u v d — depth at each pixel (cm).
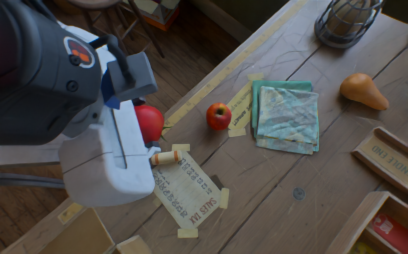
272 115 59.1
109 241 40.2
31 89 14.1
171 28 181.9
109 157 20.4
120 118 25.4
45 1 188.8
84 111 22.5
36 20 14.5
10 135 16.3
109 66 20.9
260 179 56.0
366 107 61.6
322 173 56.4
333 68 65.2
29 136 17.3
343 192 55.1
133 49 176.1
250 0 142.8
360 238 51.6
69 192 21.1
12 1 14.5
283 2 126.7
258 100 61.2
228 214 53.6
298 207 54.0
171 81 167.8
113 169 20.3
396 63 65.4
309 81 62.0
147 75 20.6
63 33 16.1
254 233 52.4
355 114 61.0
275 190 55.2
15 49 13.6
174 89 165.8
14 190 145.4
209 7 175.4
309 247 51.6
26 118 16.0
